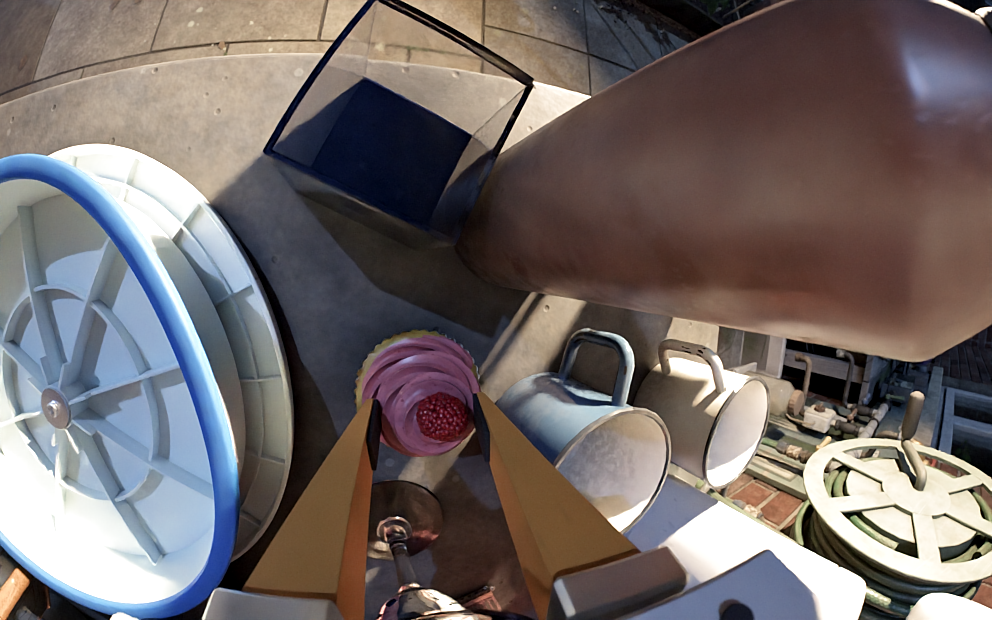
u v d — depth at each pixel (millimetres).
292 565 62
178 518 134
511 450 117
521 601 258
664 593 56
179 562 123
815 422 772
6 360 79
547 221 106
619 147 73
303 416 183
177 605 94
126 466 121
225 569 107
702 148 53
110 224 84
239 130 154
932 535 157
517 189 121
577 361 249
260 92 156
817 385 1228
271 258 170
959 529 138
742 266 55
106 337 117
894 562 159
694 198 57
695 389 231
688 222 61
